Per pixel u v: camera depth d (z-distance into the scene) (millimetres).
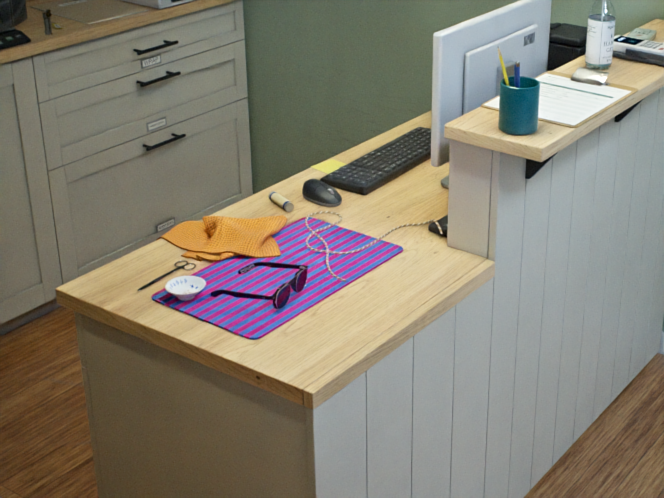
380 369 2052
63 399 3163
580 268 2757
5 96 3189
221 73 3920
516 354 2557
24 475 2852
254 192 4236
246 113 4072
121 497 2347
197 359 2013
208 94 3891
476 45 2501
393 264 2315
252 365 1949
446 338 2243
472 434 2461
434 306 2164
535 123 2231
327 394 1916
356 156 2857
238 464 2089
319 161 4001
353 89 3802
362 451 2070
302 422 1949
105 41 3437
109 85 3493
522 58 2673
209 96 3886
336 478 2015
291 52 3894
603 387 3120
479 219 2327
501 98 2215
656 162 3033
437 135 2463
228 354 1979
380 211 2554
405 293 2203
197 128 3875
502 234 2342
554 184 2502
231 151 4066
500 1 3377
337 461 2003
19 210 3329
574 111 2357
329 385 1915
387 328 2079
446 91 2440
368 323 2093
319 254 2337
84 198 3531
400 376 2122
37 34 3275
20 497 2774
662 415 3183
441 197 2637
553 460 2928
